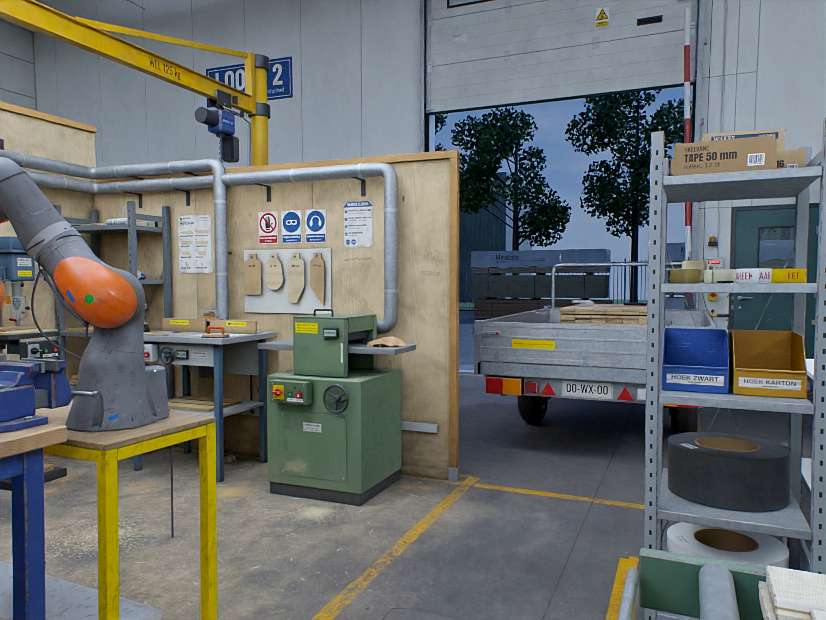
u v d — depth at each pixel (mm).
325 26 9614
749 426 5691
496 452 4791
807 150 2504
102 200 5134
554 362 4545
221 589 2686
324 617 2457
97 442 1676
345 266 4334
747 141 2138
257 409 4625
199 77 5940
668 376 2340
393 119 9267
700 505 2331
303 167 4398
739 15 7560
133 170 4806
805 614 790
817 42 7283
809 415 6174
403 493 3869
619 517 3492
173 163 4666
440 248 4067
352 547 3092
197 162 4581
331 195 4349
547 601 2581
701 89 7628
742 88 7574
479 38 8665
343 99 9558
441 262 4069
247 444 4712
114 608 1691
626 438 5231
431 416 4145
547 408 6446
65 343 4891
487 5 8604
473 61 8711
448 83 8860
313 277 4389
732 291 2156
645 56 7893
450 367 4058
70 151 4973
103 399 1813
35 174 4542
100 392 1816
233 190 4653
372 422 3739
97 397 1730
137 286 1884
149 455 4740
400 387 4096
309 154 9824
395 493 3869
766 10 7453
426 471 4177
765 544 2442
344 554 3014
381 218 4215
